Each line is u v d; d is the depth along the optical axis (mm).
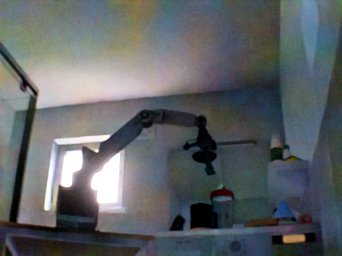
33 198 3662
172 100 3847
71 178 1774
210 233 1533
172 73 3576
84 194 1676
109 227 3412
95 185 3731
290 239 1463
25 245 1661
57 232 1426
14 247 1614
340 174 1296
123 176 3680
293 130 2771
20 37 3156
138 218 3384
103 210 3447
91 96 3905
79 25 3048
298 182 2144
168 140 3672
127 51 3320
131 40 3201
